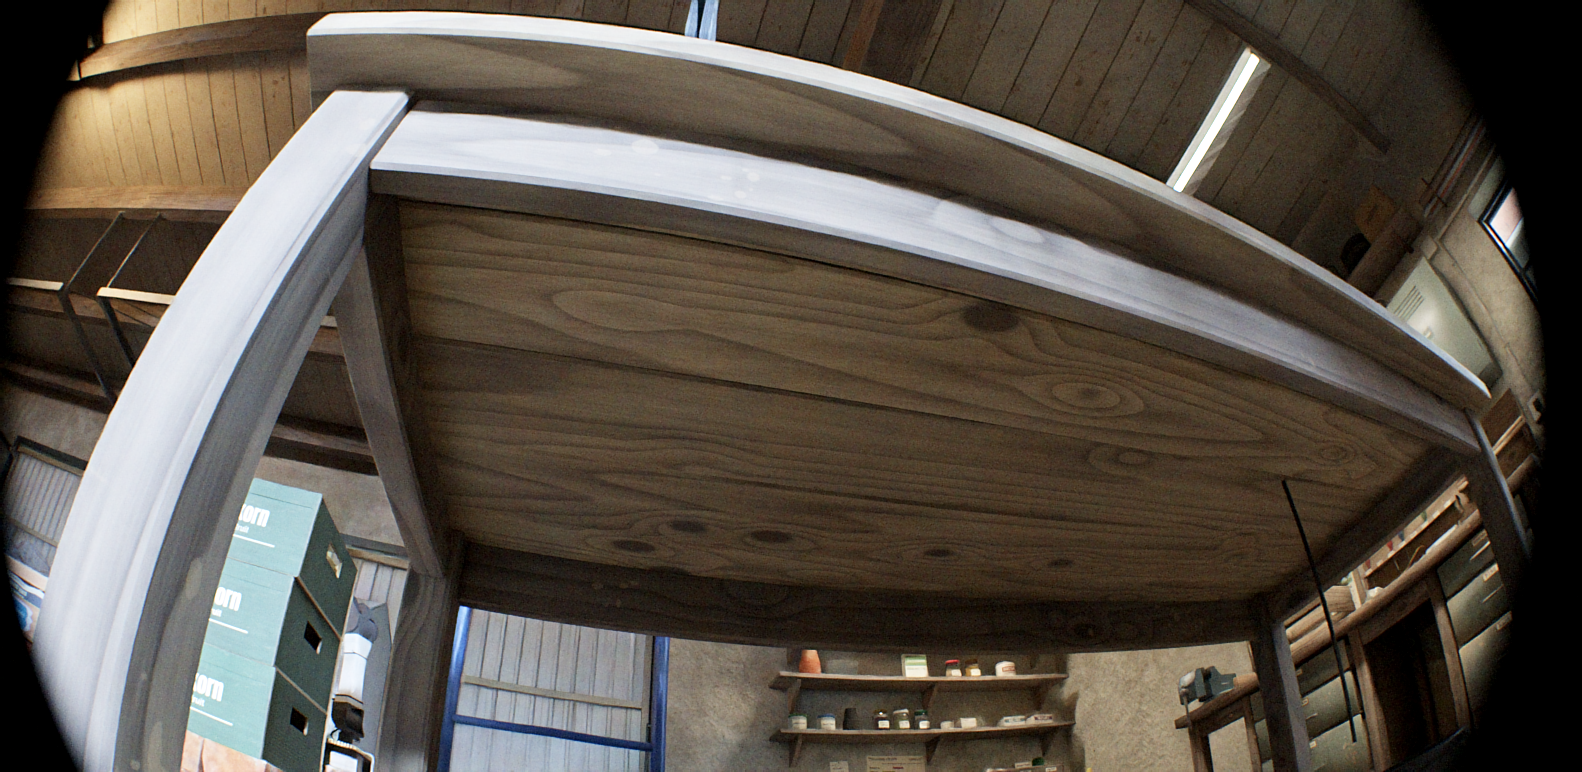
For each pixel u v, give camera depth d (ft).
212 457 0.695
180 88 6.407
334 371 11.283
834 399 2.004
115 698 0.434
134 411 0.629
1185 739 9.797
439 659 2.231
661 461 2.209
